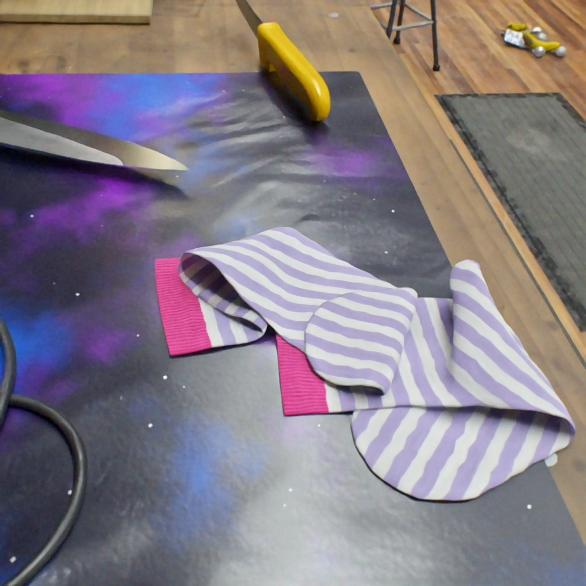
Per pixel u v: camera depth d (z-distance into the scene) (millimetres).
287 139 536
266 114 564
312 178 497
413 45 2865
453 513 304
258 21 631
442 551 291
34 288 396
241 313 377
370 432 331
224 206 466
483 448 328
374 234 452
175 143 523
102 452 317
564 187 2109
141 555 282
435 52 2642
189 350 365
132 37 665
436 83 2610
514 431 336
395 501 307
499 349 345
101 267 413
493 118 2416
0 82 579
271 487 309
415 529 298
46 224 440
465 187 502
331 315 382
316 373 357
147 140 524
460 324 356
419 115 580
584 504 313
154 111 557
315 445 327
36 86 577
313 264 419
